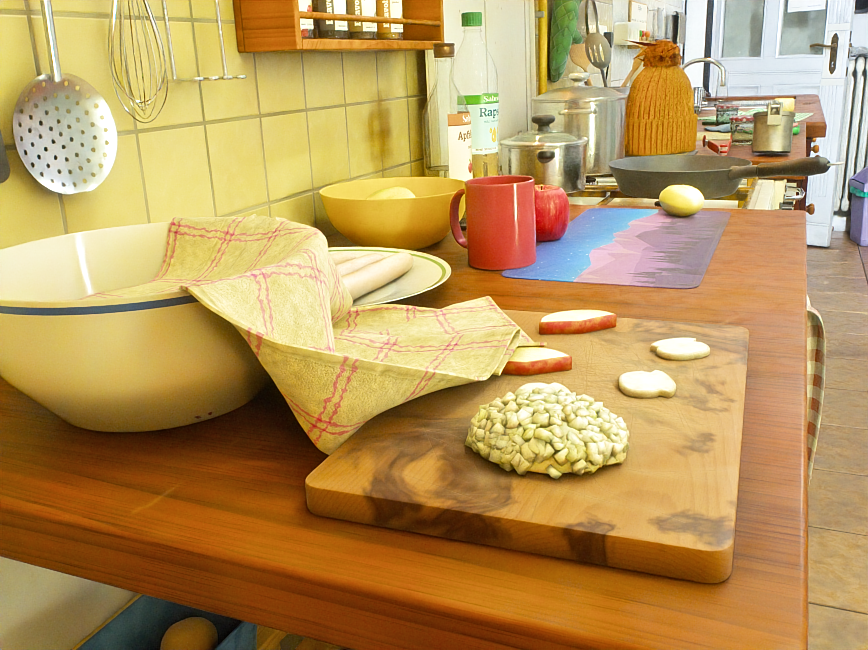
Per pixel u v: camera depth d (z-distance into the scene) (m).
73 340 0.481
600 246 1.043
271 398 0.608
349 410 0.482
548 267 0.949
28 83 0.690
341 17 1.021
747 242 1.035
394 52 1.338
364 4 1.115
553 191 1.061
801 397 0.570
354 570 0.396
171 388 0.511
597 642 0.343
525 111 1.904
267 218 0.686
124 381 0.498
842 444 2.507
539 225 1.061
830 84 4.696
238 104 0.978
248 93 0.994
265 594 0.411
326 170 1.174
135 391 0.505
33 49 0.712
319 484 0.442
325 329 0.538
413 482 0.440
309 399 0.476
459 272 0.948
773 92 4.936
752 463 0.482
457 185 1.140
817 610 1.774
